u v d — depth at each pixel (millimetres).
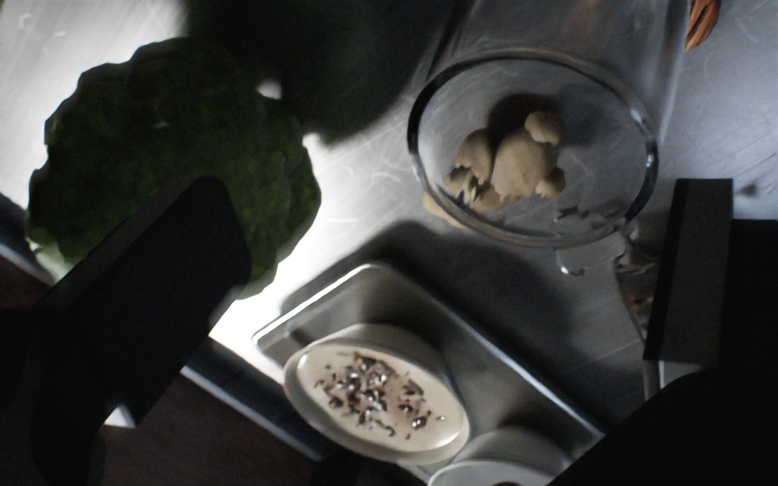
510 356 541
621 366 530
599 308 500
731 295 94
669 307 88
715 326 84
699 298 88
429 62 416
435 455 574
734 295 94
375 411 571
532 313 521
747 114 384
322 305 579
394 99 439
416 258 518
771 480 68
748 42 361
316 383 566
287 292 582
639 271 433
